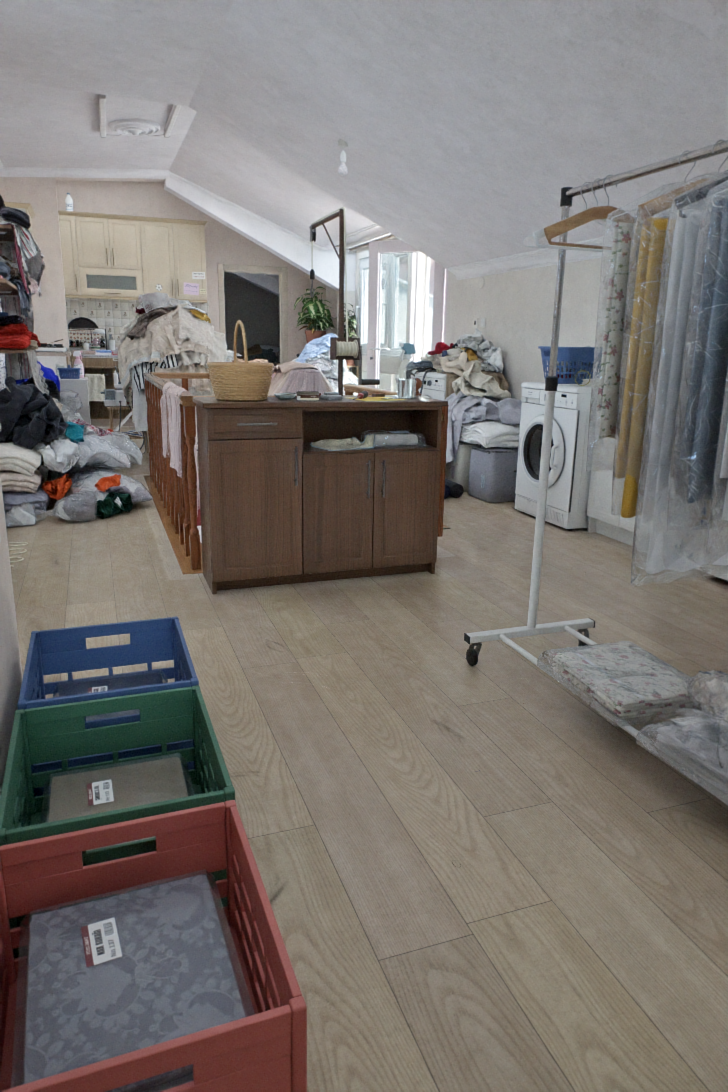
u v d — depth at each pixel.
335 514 3.301
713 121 3.053
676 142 3.304
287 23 3.688
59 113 5.881
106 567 3.566
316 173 5.625
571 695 2.349
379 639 2.763
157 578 3.418
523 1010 1.229
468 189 4.744
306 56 3.933
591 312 4.936
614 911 1.450
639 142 3.425
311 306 9.580
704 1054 1.159
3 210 4.672
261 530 3.202
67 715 1.662
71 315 9.322
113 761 1.728
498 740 2.071
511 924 1.412
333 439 3.387
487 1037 1.180
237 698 2.284
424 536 3.484
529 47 3.080
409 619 2.971
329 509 3.285
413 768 1.925
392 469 3.342
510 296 5.863
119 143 6.887
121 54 4.433
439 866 1.565
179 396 3.423
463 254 6.051
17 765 1.496
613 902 1.473
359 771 1.907
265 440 3.109
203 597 3.177
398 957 1.330
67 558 3.699
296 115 4.731
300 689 2.352
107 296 9.139
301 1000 0.924
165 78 4.813
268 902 1.086
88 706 1.674
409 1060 1.139
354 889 1.494
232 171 7.268
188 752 1.790
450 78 3.561
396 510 3.399
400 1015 1.215
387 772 1.905
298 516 3.243
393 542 3.435
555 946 1.362
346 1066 1.128
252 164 6.818
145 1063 0.852
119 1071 0.842
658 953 1.351
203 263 9.408
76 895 1.254
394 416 3.615
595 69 3.042
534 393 4.630
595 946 1.364
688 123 3.135
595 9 2.707
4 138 6.517
